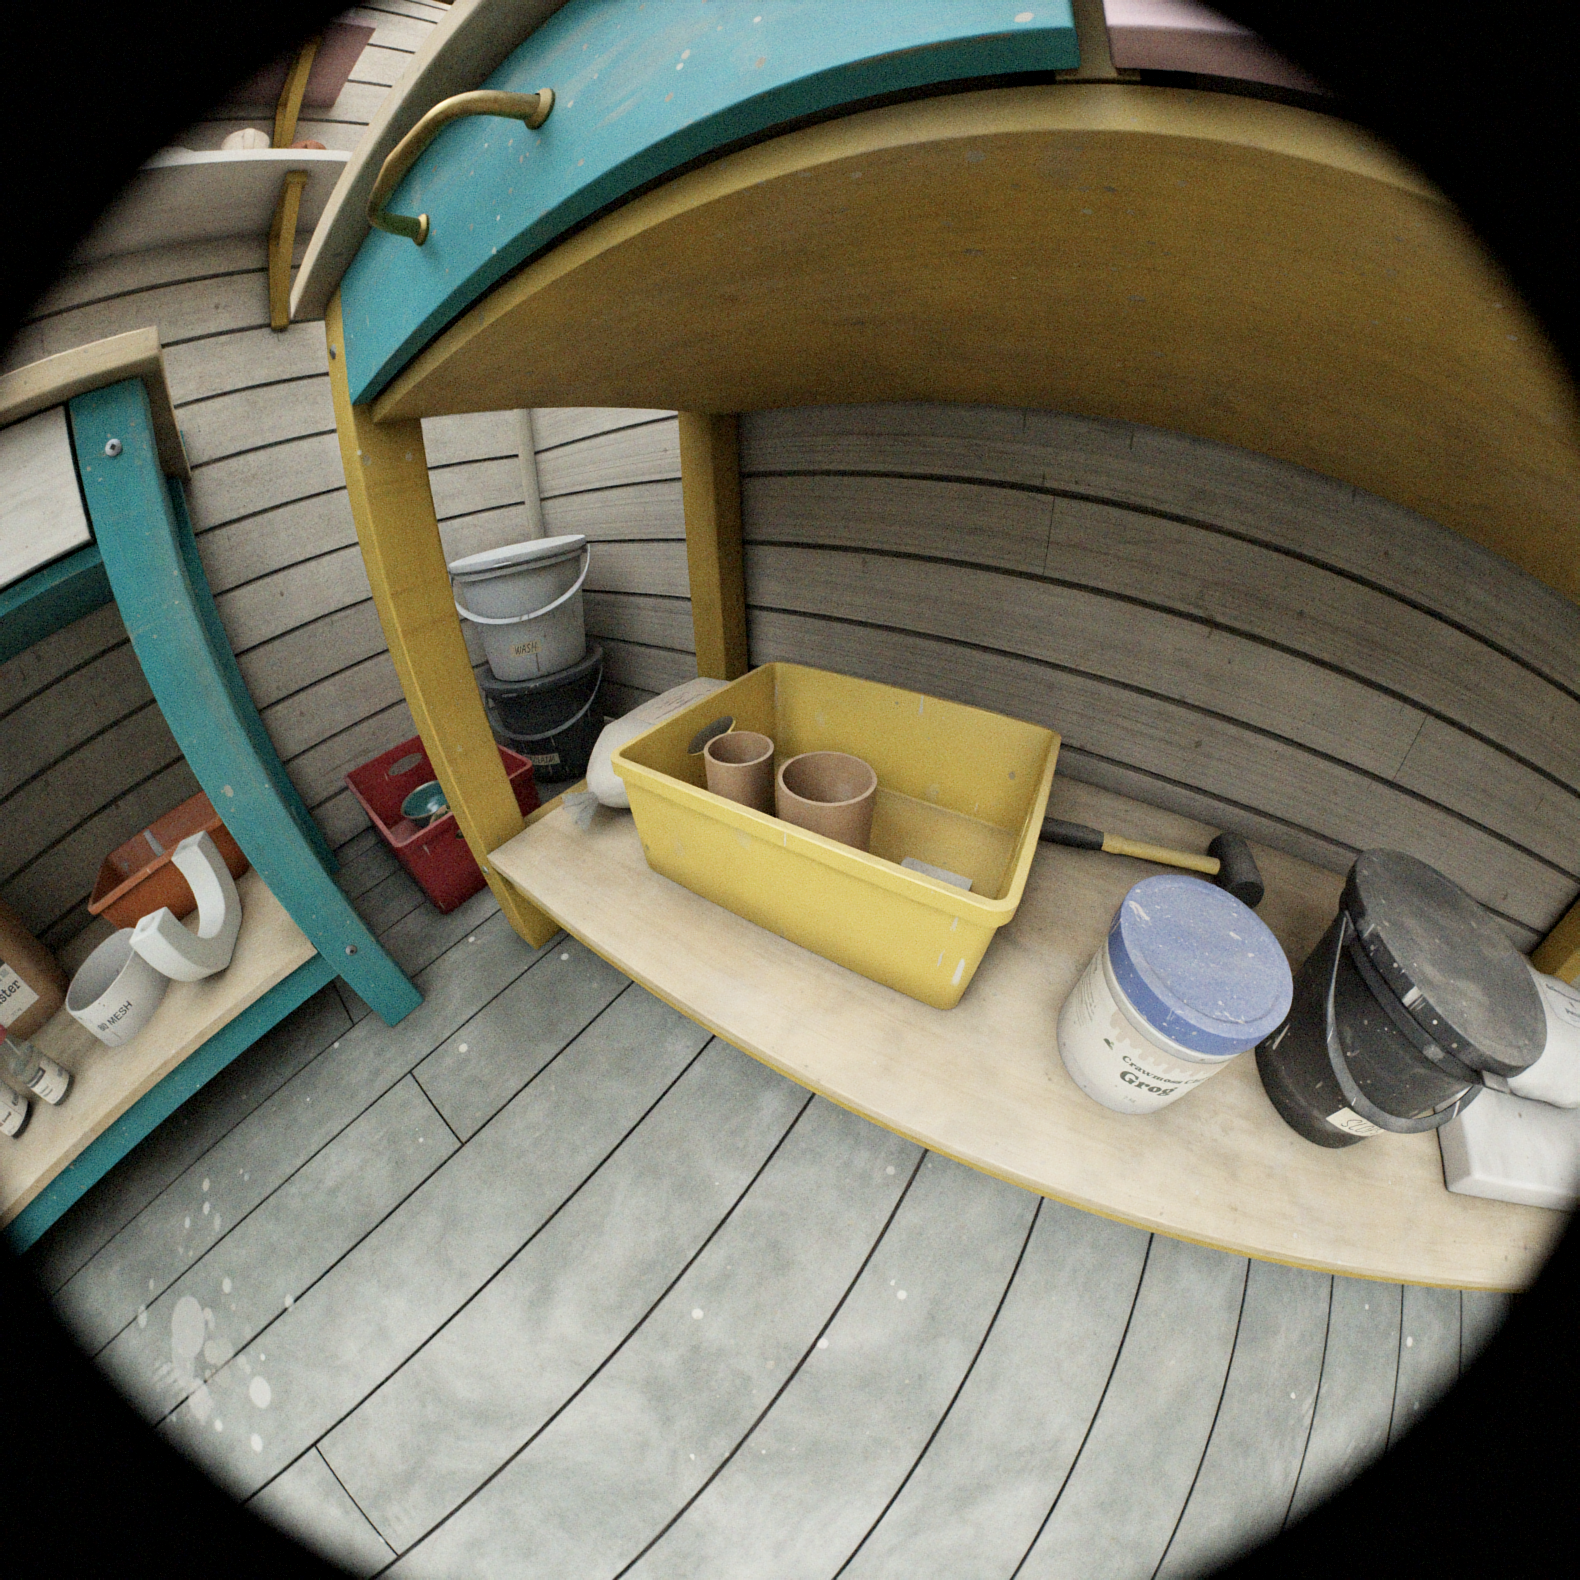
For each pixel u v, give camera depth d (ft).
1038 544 1.827
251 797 1.100
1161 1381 0.599
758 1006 1.317
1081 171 0.192
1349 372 0.307
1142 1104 0.896
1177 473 1.338
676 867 1.643
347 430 0.901
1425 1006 0.435
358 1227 1.010
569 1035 1.851
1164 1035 0.778
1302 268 0.175
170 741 1.577
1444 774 1.033
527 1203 1.252
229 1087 1.272
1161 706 1.846
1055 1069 1.090
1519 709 0.670
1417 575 0.864
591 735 3.418
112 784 1.274
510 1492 0.404
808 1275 1.119
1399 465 0.496
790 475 2.267
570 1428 0.635
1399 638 1.018
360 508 1.057
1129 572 1.661
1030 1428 0.602
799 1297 1.058
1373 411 0.366
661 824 1.545
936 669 2.419
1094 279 0.401
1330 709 1.344
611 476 2.849
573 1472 0.512
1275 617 1.359
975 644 2.244
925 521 2.048
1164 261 0.293
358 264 0.532
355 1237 0.975
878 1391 0.785
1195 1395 0.511
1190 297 0.350
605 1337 0.908
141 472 0.491
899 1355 0.877
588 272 0.460
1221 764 1.776
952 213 0.323
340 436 0.945
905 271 0.503
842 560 2.381
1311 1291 0.610
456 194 0.352
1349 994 0.662
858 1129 1.547
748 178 0.288
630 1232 1.218
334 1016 1.744
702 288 0.578
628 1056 1.791
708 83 0.181
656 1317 0.985
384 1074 1.563
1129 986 0.853
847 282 0.563
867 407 1.871
